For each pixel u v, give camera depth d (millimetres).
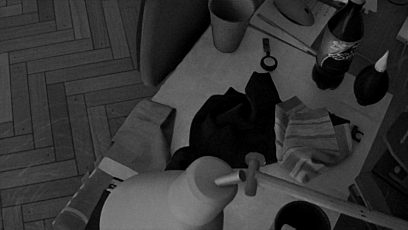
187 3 951
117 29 2035
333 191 859
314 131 902
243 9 979
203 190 425
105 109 1821
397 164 864
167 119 920
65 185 1649
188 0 946
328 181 869
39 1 2105
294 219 774
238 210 832
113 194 535
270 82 975
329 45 875
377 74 885
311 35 1056
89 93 1856
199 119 913
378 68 877
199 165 435
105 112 1814
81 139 1748
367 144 914
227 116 901
